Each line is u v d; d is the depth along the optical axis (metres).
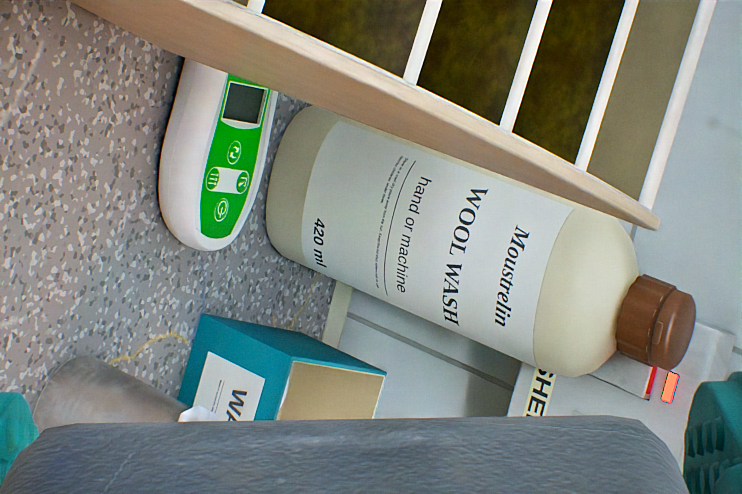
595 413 0.716
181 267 0.712
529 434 0.072
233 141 0.683
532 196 0.688
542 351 0.679
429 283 0.704
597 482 0.067
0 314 0.622
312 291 0.809
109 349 0.684
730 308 0.724
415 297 0.713
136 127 0.661
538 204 0.684
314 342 0.788
